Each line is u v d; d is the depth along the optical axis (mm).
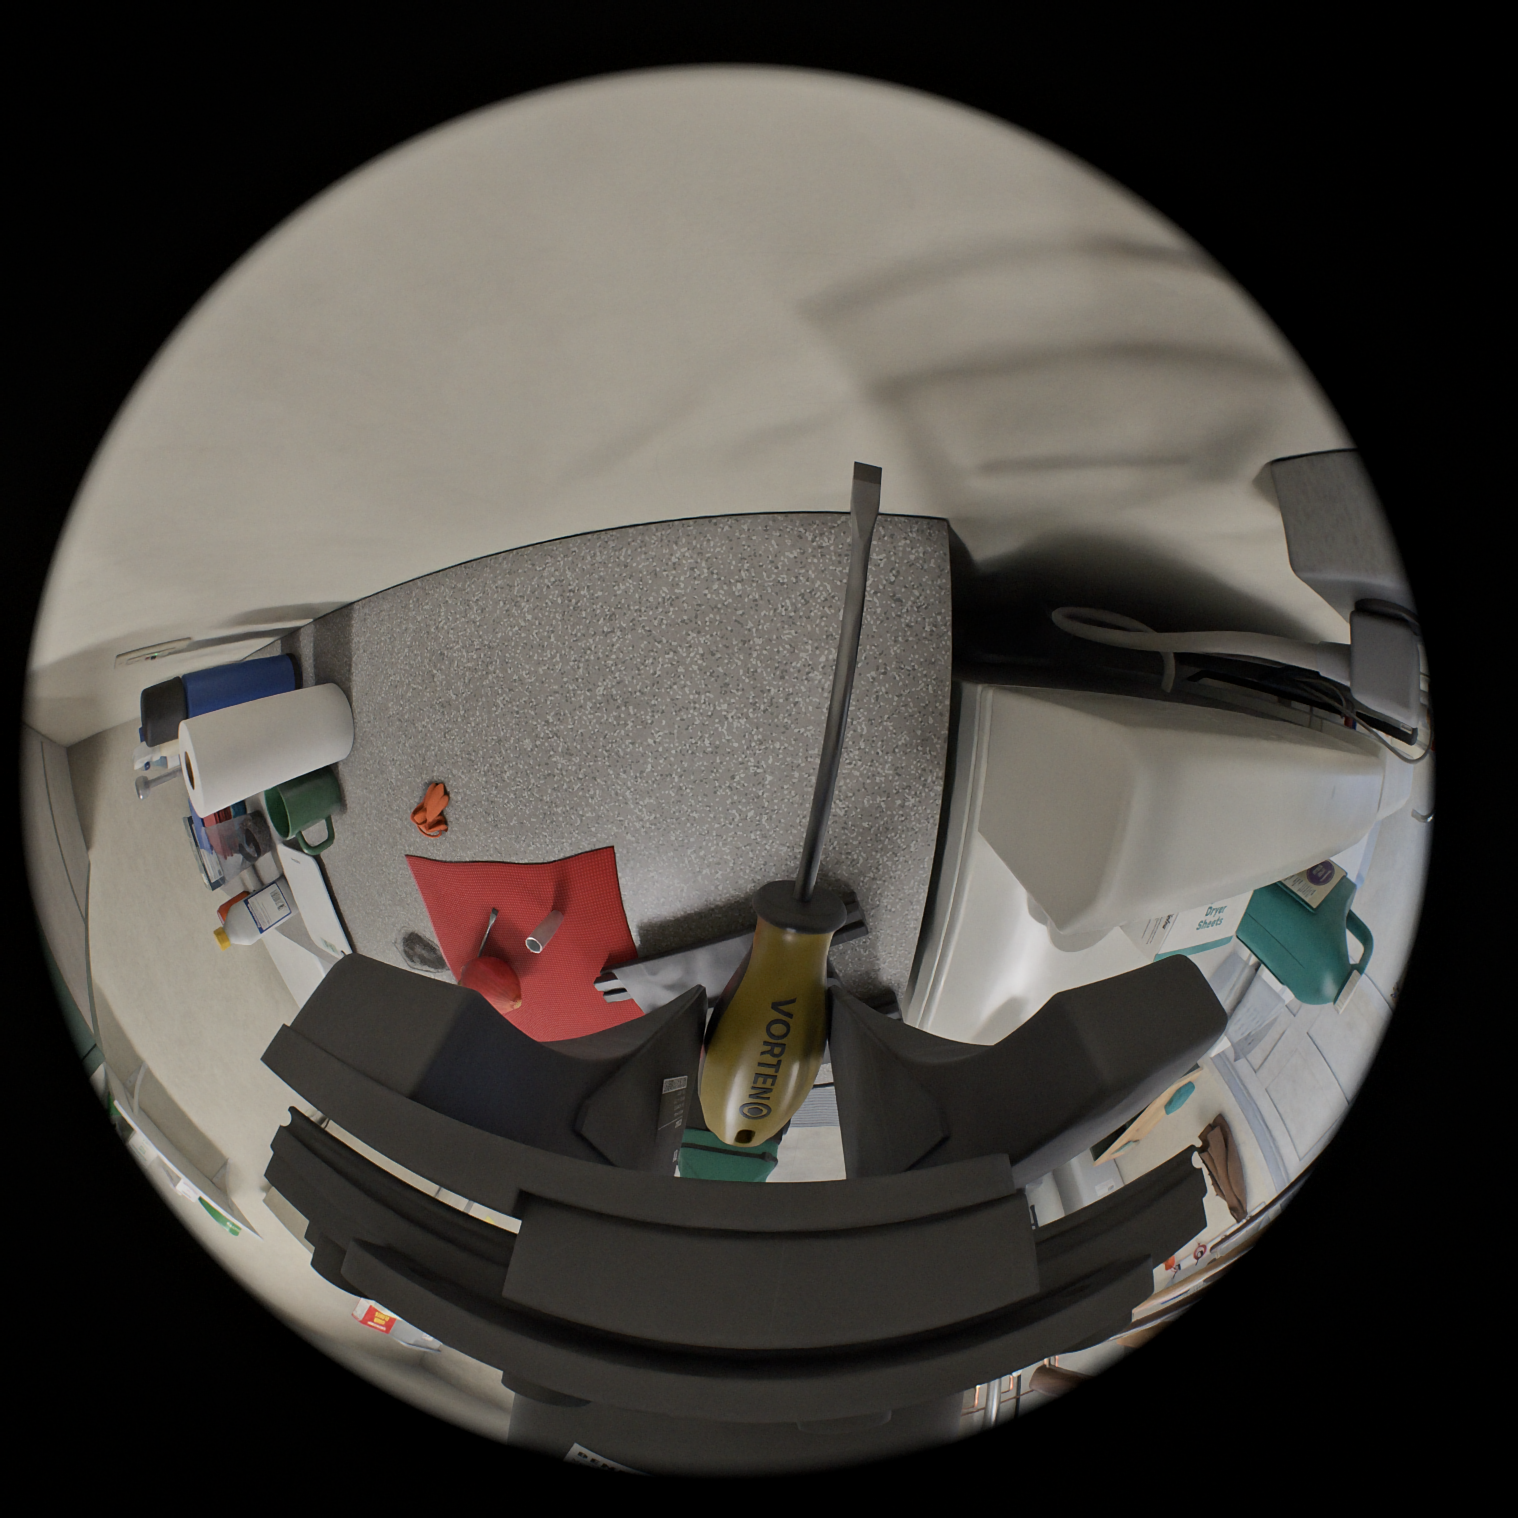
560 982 454
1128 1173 1050
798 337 91
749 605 316
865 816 348
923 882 357
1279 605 162
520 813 396
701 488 242
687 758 356
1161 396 54
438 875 439
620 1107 54
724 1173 197
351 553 219
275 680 356
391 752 405
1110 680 577
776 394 130
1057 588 485
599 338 86
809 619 312
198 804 204
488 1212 884
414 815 388
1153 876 148
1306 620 142
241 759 245
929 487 218
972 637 941
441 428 115
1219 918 225
